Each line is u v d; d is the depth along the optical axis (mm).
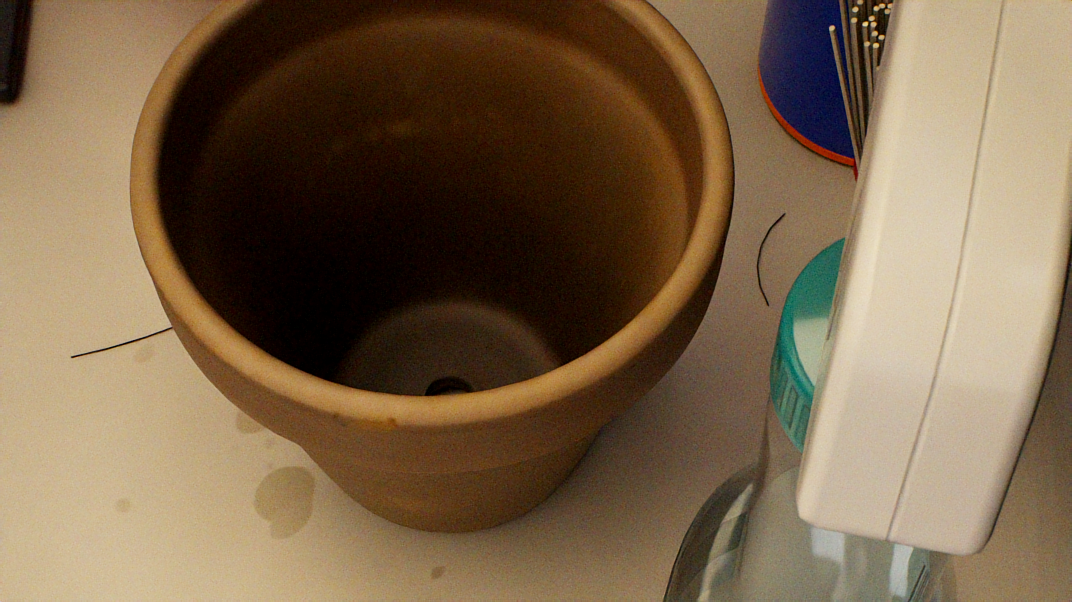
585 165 444
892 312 232
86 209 509
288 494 477
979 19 243
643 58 414
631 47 415
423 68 439
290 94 432
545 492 460
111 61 528
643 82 418
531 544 473
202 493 478
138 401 487
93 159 515
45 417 485
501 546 472
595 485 479
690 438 484
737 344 494
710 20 534
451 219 473
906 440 241
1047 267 231
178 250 397
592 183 445
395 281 484
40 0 535
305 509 476
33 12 534
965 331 231
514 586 468
